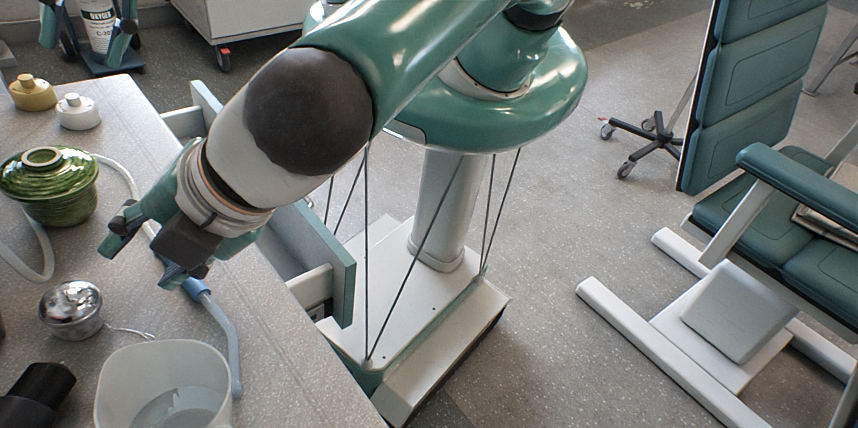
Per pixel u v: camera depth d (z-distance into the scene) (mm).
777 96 1520
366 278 1224
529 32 816
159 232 364
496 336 1712
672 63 3279
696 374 1659
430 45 333
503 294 1638
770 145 1607
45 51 2461
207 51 2663
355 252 1670
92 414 507
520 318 1775
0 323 538
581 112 2750
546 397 1586
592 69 3097
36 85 788
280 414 527
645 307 1885
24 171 599
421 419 1486
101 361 542
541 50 841
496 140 896
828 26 3968
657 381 1680
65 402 511
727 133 1391
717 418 1614
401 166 2249
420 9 328
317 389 549
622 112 2803
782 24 1376
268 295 621
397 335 1404
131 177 725
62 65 2408
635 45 3394
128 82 872
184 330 576
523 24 801
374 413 540
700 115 1331
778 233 1364
